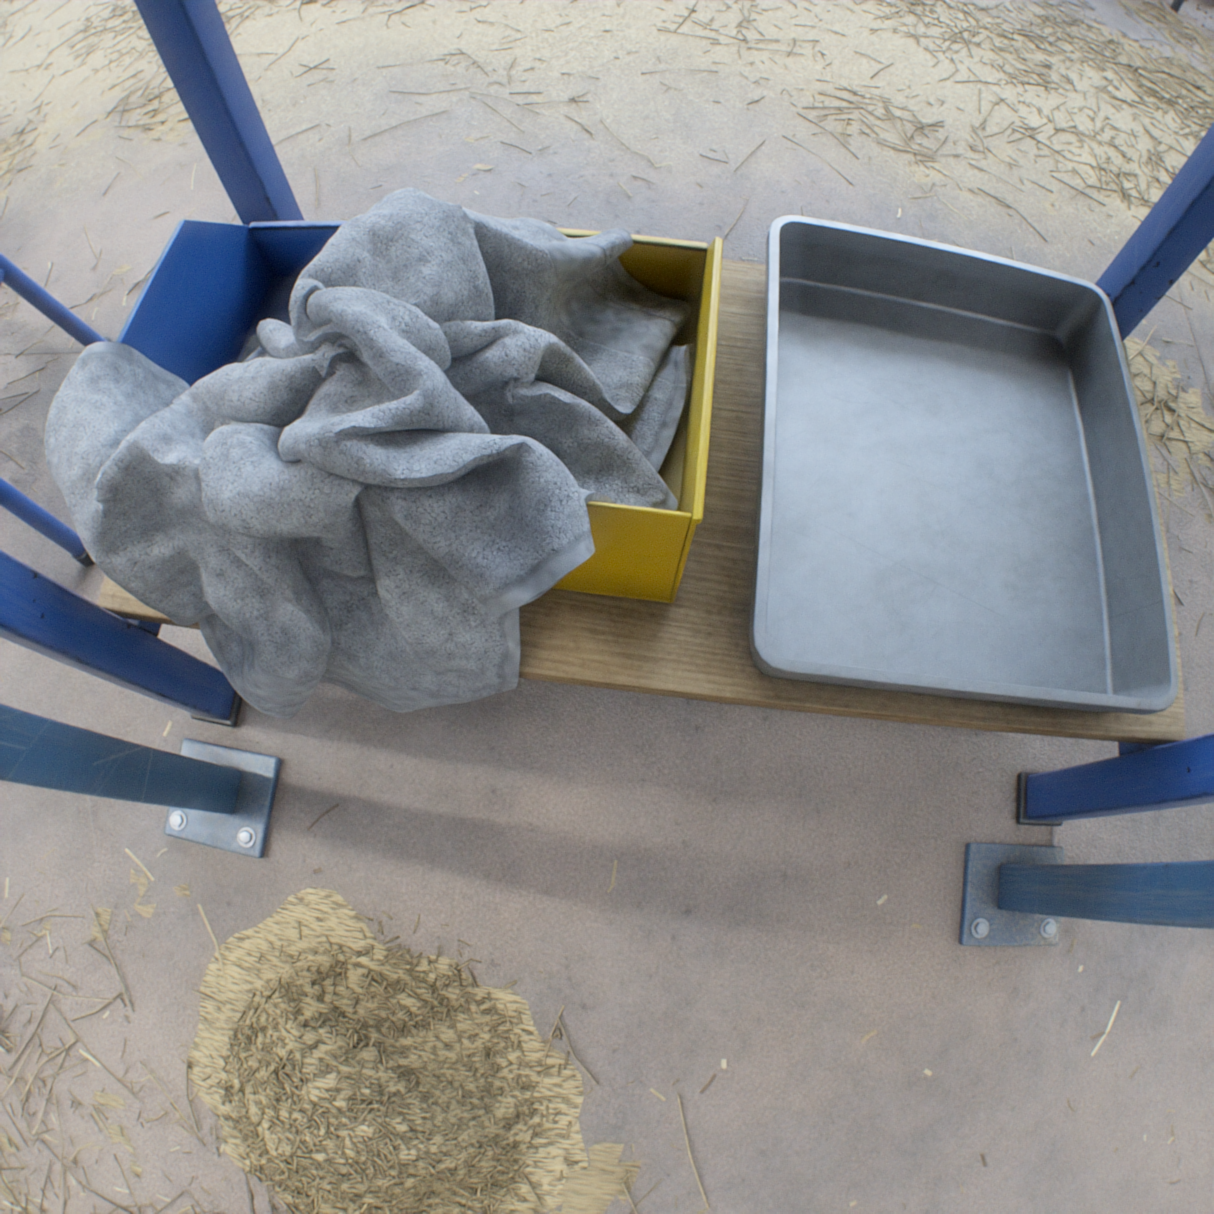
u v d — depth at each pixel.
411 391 0.331
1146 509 0.423
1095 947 0.554
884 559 0.467
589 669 0.444
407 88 0.899
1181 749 0.397
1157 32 1.093
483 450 0.318
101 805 0.588
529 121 0.868
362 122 0.874
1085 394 0.501
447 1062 0.503
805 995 0.550
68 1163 0.473
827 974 0.555
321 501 0.331
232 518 0.332
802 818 0.597
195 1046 0.523
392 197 0.393
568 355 0.412
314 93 0.903
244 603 0.396
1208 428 0.731
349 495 0.331
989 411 0.507
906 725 0.622
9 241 0.829
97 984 0.535
